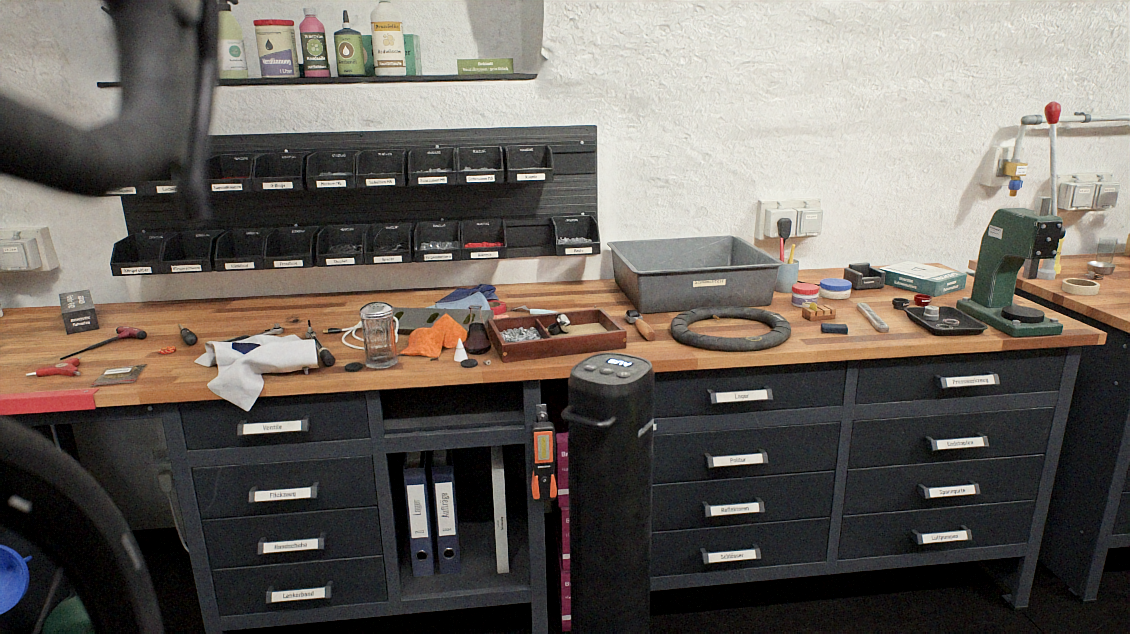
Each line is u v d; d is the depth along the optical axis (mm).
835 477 1897
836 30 2120
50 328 1997
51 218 2177
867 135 2336
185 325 2001
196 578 1774
